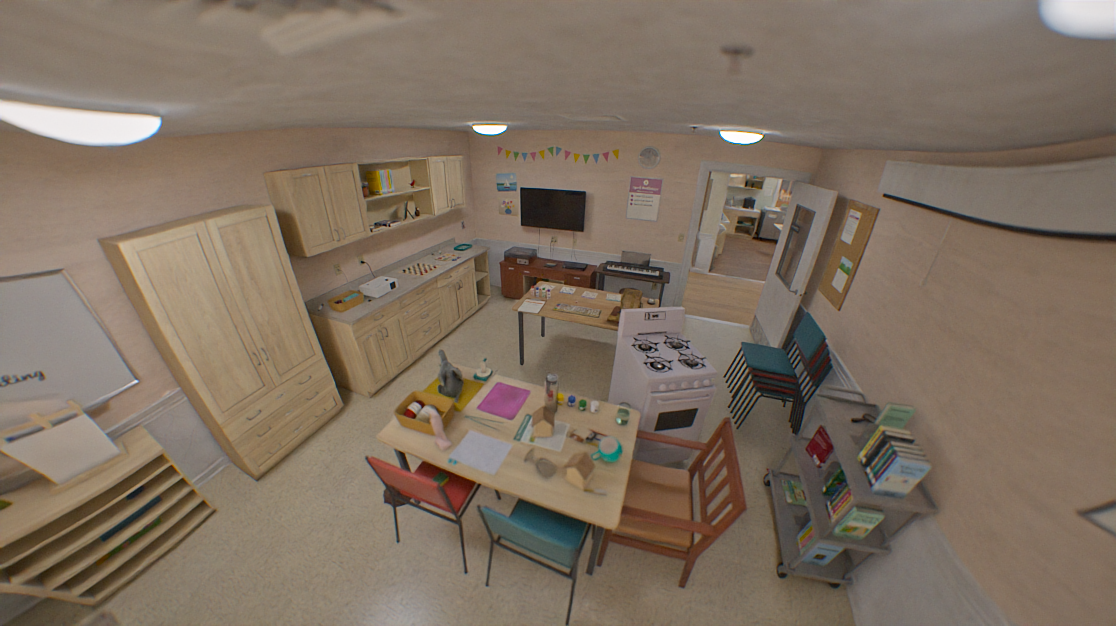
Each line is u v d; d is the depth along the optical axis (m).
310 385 2.499
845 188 2.643
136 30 0.368
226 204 2.031
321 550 1.823
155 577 1.492
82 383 1.402
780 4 0.372
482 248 4.516
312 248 2.492
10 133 1.124
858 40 0.425
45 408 1.295
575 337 4.185
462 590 1.702
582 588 1.729
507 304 5.000
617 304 3.367
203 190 1.865
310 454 2.473
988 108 0.623
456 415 1.960
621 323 2.467
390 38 0.596
